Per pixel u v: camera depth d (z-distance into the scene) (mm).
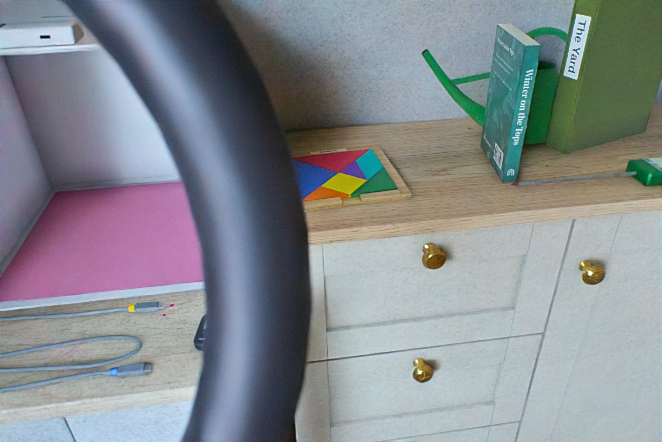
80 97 781
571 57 780
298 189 138
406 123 965
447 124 956
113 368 520
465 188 751
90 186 859
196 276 649
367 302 764
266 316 131
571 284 793
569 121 813
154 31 115
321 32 882
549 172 787
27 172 775
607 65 782
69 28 468
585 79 775
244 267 128
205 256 135
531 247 743
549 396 935
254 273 129
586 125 826
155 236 727
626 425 1035
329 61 909
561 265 775
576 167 799
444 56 934
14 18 585
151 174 863
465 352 841
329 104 951
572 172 785
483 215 689
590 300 818
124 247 706
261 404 134
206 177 125
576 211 707
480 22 911
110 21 115
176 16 116
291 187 133
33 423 535
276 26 866
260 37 872
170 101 120
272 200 128
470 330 816
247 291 129
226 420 134
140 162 849
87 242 718
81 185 856
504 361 867
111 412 542
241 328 131
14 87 761
